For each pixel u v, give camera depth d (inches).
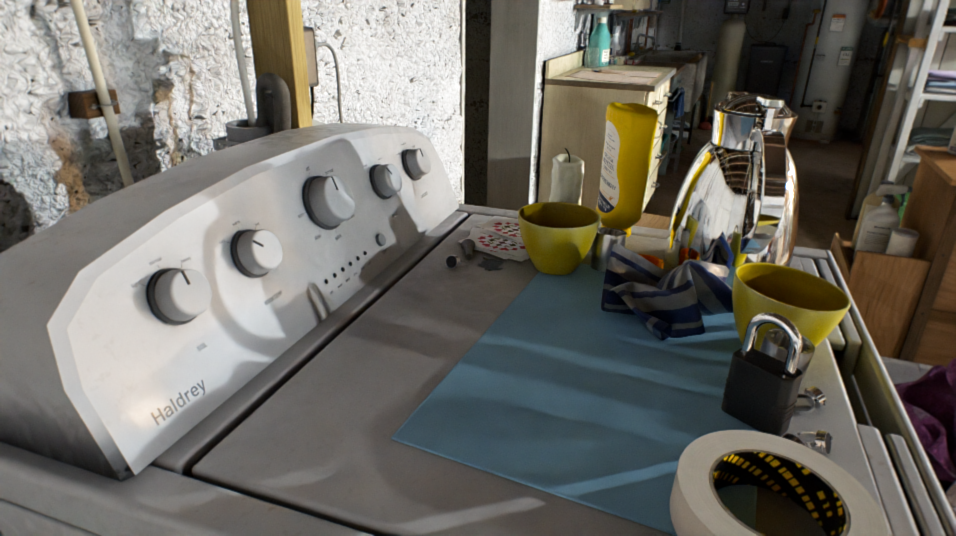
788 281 24.21
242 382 21.02
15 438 17.87
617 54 171.78
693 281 24.53
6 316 16.49
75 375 16.29
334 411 19.83
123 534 16.58
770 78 252.57
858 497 15.15
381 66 71.23
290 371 22.08
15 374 16.60
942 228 71.86
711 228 27.61
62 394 16.18
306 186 25.97
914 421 53.85
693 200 28.27
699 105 257.98
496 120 130.94
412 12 75.73
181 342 19.28
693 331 23.98
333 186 26.20
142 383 17.85
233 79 50.89
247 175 23.41
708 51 271.13
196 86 47.47
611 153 30.52
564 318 25.62
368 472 17.33
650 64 178.00
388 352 23.13
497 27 123.50
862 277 76.89
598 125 128.09
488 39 136.01
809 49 239.67
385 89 73.26
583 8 144.43
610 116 30.15
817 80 239.82
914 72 140.96
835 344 24.58
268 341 22.46
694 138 245.70
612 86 124.08
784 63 254.12
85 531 17.54
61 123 38.79
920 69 127.04
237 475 17.14
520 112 128.22
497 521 15.80
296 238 24.99
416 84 80.49
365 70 68.38
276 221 24.19
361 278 28.27
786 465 16.35
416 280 28.96
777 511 16.27
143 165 44.41
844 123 261.19
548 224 31.24
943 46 137.18
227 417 19.46
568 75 132.39
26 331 16.30
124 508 16.16
